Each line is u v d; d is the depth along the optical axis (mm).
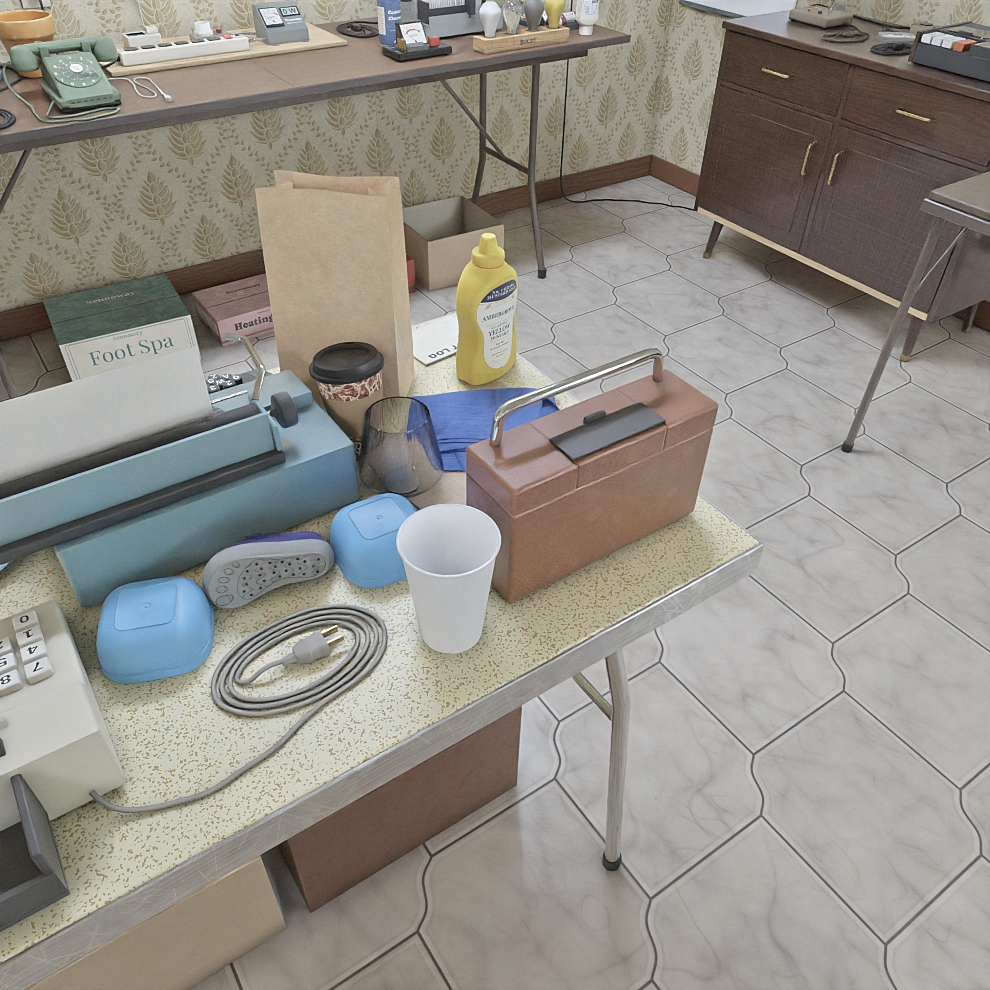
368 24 2581
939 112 2176
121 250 2643
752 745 1545
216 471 807
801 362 2561
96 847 623
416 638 777
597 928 1296
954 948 1282
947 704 1620
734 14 3062
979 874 1369
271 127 2692
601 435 764
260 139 2694
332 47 2362
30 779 599
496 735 1323
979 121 2103
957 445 2253
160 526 788
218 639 773
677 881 1353
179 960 1163
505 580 787
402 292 1019
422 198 3157
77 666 689
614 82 3357
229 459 810
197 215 2716
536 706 1603
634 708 1603
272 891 1201
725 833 1416
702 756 1526
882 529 1996
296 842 1162
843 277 2596
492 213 3366
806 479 2134
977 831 1425
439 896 1329
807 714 1598
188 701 721
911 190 2311
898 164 2318
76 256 2578
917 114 2225
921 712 1606
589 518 796
